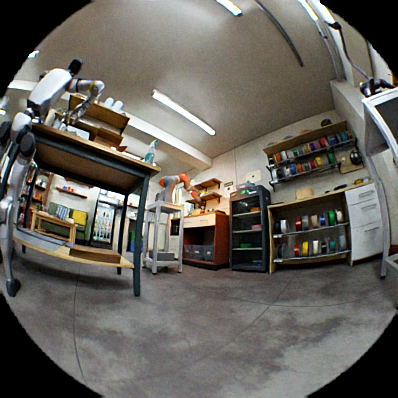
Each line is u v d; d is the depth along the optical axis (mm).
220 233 1990
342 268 806
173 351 247
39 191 1796
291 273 1221
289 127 1995
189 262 2192
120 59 939
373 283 245
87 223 2238
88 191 2981
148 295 732
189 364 188
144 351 214
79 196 2760
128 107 1765
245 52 982
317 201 1342
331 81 895
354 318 140
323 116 1513
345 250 927
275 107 1729
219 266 2148
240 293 862
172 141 2492
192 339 332
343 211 1144
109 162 754
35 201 1665
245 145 2643
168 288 941
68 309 242
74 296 370
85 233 2158
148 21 520
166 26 644
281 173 1775
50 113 569
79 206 2719
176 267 1905
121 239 1172
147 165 903
